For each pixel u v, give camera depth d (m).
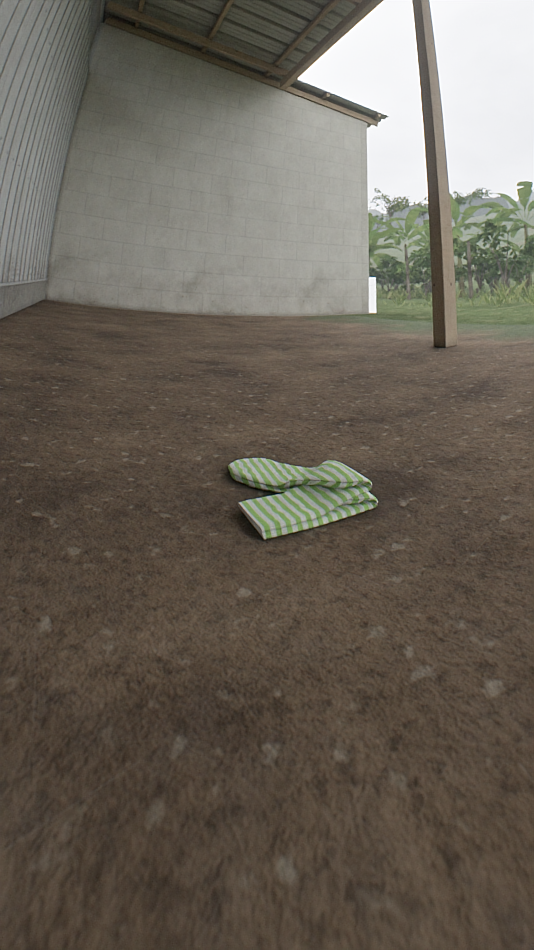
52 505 0.288
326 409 0.870
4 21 1.042
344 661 0.150
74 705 0.078
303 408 0.872
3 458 0.347
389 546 0.316
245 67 4.620
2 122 1.239
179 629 0.164
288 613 0.203
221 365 1.315
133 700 0.093
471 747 0.077
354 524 0.366
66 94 2.575
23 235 1.851
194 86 4.130
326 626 0.189
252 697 0.113
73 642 0.121
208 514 0.361
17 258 1.715
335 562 0.286
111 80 3.612
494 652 0.147
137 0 3.600
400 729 0.093
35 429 0.477
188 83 4.099
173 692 0.106
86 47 2.940
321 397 0.978
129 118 3.620
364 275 4.589
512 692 0.109
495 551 0.284
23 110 1.509
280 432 0.696
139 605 0.179
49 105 2.062
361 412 0.847
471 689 0.117
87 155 3.280
